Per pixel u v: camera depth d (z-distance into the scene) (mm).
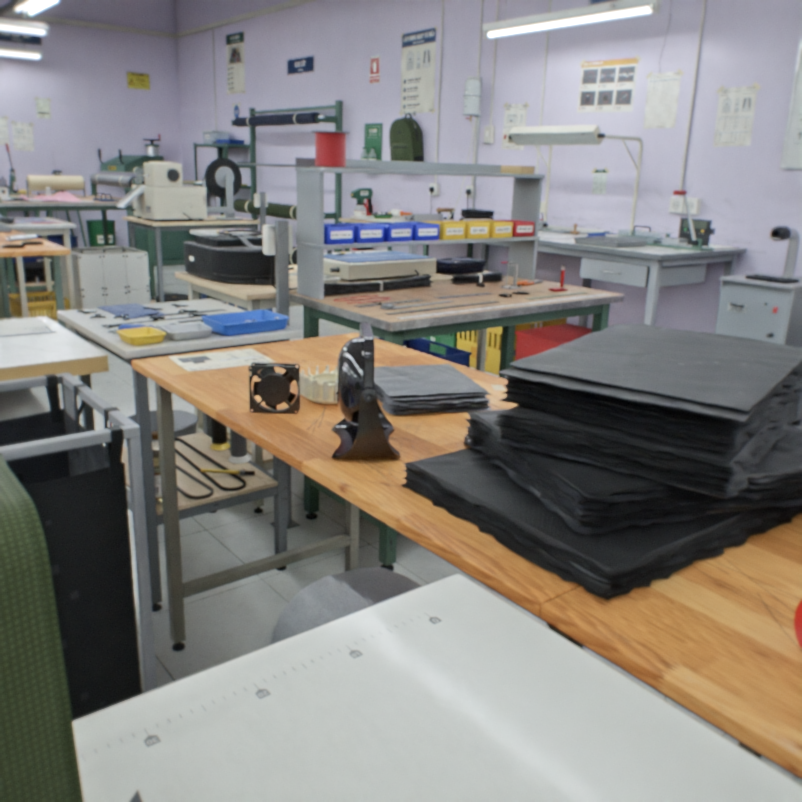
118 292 5225
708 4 4103
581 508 900
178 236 9215
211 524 2677
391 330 2130
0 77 8298
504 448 1067
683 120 4315
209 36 8634
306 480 2705
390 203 6511
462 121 5689
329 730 640
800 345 3718
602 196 4817
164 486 1848
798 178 3875
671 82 4336
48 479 1758
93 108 8937
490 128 5433
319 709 664
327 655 738
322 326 6010
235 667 716
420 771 600
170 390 1623
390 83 6274
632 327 1290
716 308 4328
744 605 847
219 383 1630
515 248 3067
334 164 2374
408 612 813
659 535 913
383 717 657
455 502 1033
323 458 1232
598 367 1019
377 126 6484
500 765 608
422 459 1129
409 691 691
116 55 8950
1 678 255
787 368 1045
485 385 1678
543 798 577
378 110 6450
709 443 881
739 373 1012
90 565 1447
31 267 6344
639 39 4454
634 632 790
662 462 904
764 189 4017
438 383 1547
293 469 3181
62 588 1422
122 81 9058
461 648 755
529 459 1012
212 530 2634
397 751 619
